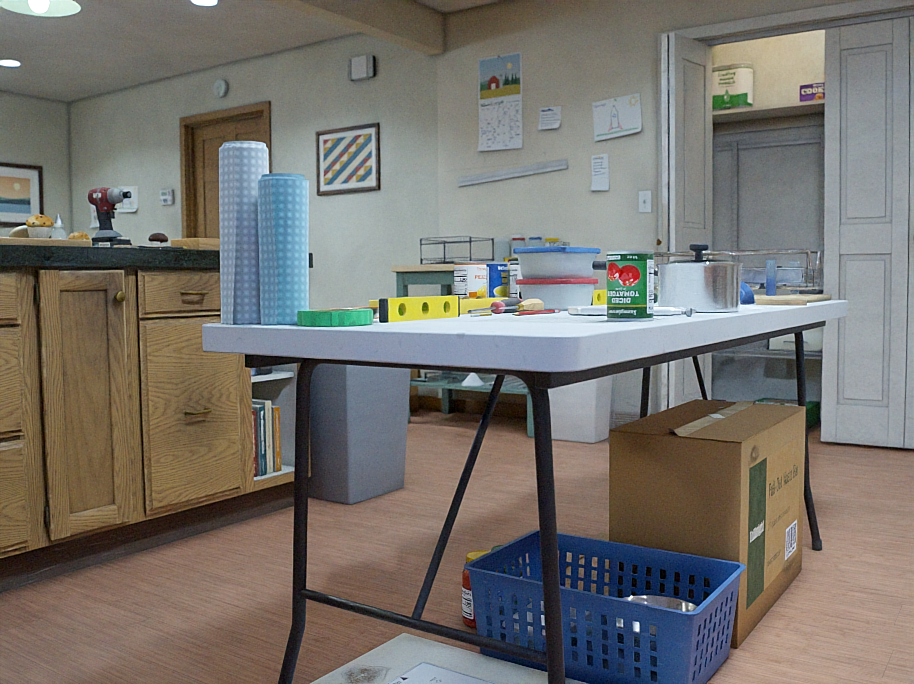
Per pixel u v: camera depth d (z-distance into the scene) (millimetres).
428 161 5352
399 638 1909
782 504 2143
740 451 1835
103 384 2384
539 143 4906
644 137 4549
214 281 2688
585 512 2998
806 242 4851
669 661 1597
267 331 1328
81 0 4829
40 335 2228
